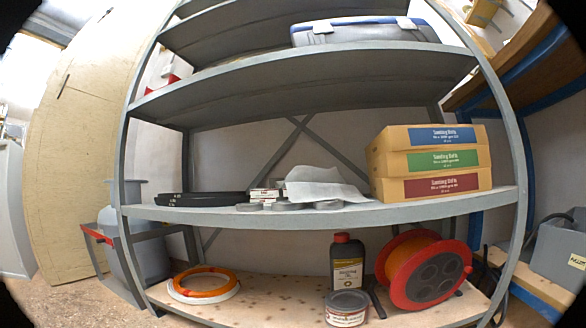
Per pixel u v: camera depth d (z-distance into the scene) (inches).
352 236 23.64
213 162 29.29
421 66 13.76
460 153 10.63
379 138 14.20
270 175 26.92
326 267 23.89
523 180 7.40
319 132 25.95
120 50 25.44
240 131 28.69
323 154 25.56
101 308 10.15
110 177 28.18
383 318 11.04
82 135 21.54
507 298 5.41
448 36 21.73
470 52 8.98
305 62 14.50
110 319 8.90
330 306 11.89
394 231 17.62
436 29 22.36
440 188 10.86
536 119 12.73
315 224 10.87
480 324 5.90
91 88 21.48
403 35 12.01
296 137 26.60
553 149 9.98
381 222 10.03
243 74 15.72
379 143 14.42
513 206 17.41
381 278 15.86
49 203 13.50
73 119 18.94
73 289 10.38
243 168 27.96
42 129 12.17
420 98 21.37
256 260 26.23
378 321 11.02
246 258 26.62
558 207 8.44
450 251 11.25
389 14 17.91
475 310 7.23
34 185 10.73
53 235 12.55
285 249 25.45
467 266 10.64
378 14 18.37
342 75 16.84
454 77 14.50
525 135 14.88
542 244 5.76
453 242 11.32
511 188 8.08
